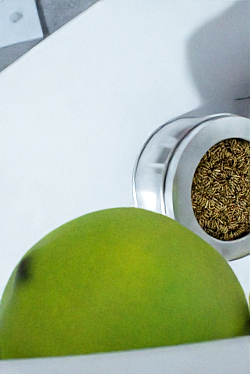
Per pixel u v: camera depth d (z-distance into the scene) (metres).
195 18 0.242
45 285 0.109
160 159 0.216
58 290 0.107
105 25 0.222
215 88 0.252
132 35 0.228
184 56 0.242
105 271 0.105
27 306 0.110
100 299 0.101
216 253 0.122
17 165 0.212
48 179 0.219
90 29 0.219
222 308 0.109
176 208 0.203
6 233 0.213
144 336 0.098
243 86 0.260
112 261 0.106
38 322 0.105
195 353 0.072
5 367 0.073
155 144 0.227
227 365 0.067
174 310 0.102
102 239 0.112
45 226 0.221
